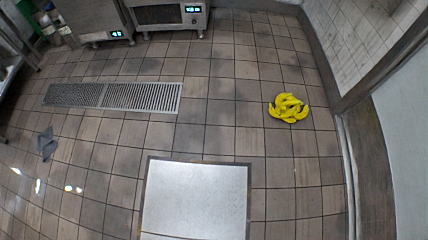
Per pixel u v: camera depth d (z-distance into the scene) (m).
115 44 1.156
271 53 1.086
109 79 1.006
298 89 0.959
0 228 0.528
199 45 1.116
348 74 0.735
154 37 1.168
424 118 0.339
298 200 0.693
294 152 0.795
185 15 0.940
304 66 1.041
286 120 0.850
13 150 0.777
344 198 0.676
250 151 0.804
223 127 0.859
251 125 0.862
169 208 0.690
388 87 0.519
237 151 0.805
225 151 0.806
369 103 0.640
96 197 0.698
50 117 0.890
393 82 0.489
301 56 1.082
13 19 0.925
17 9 0.933
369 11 0.522
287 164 0.771
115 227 0.641
